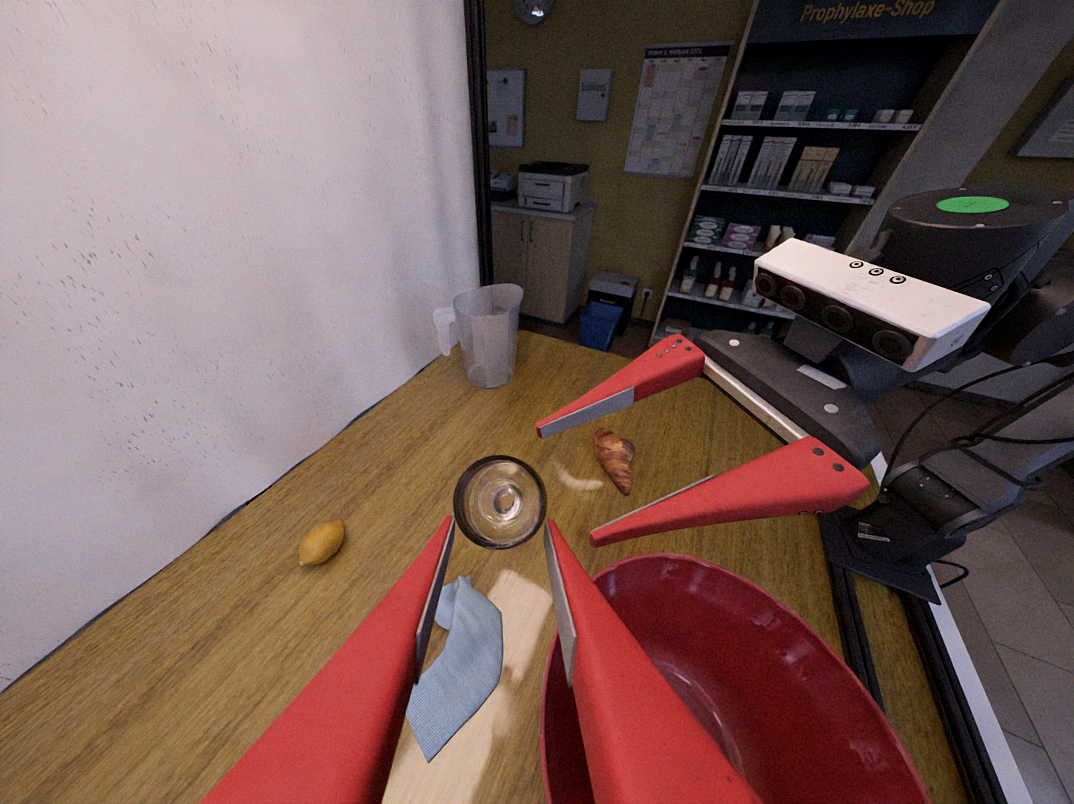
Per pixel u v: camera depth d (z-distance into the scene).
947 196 0.175
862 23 1.426
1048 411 0.354
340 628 0.433
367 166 0.573
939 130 1.685
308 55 0.451
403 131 0.617
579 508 0.575
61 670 0.394
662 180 2.304
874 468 0.662
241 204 0.439
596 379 0.864
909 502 0.442
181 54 0.355
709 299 2.316
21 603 0.375
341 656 0.086
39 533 0.369
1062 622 1.239
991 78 1.542
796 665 0.327
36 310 0.326
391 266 0.685
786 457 0.167
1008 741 0.993
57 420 0.355
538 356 0.941
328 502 0.572
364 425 0.716
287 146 0.464
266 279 0.491
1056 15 1.396
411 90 0.603
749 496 0.159
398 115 0.599
